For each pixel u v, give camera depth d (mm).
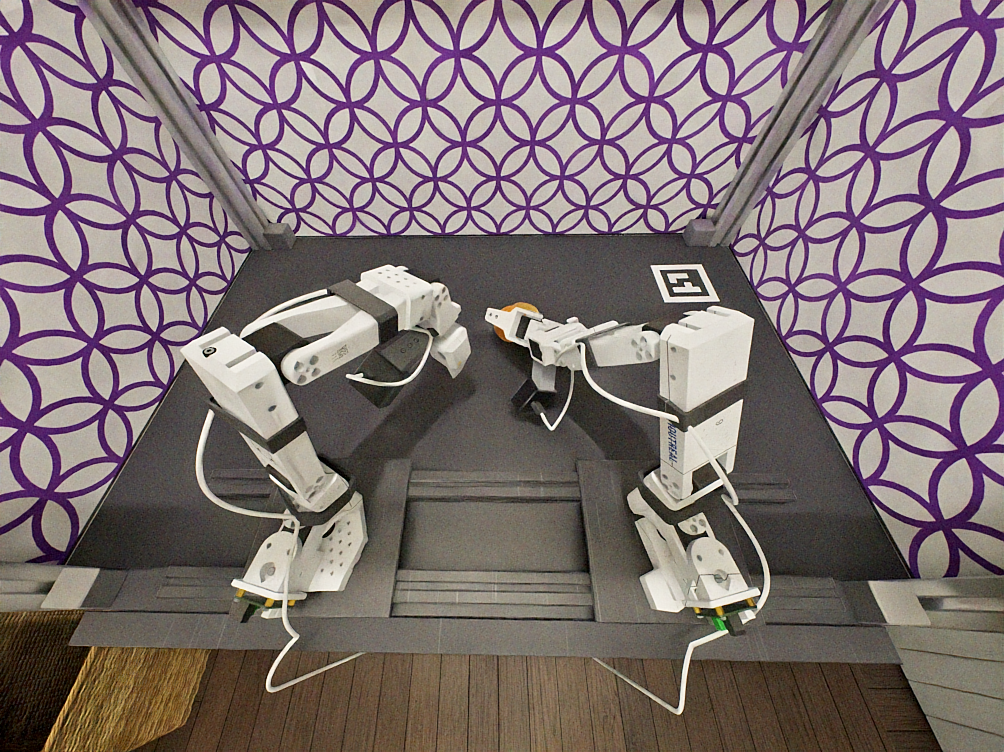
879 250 406
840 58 438
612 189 622
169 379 523
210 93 511
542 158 580
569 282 630
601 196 633
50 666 913
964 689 834
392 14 438
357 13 438
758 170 553
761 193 584
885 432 399
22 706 861
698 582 288
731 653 345
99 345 431
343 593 346
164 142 514
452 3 429
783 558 386
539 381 425
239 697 970
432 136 555
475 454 458
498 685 972
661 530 343
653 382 512
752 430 469
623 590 342
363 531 365
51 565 355
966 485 330
